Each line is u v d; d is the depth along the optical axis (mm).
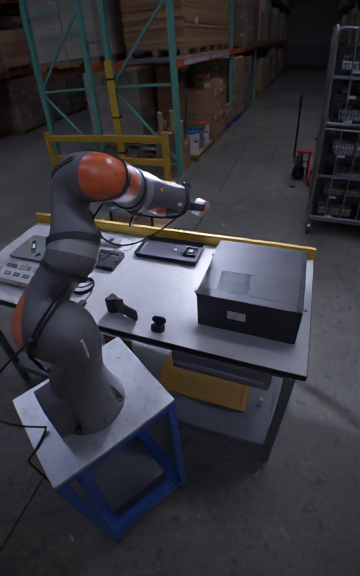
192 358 1293
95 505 1430
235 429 1647
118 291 1511
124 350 1212
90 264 807
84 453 911
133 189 860
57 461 894
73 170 777
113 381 1012
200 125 5742
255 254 1385
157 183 1018
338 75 2510
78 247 775
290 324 1140
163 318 1282
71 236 768
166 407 1031
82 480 1526
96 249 819
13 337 796
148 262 1684
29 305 770
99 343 828
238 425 1663
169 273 1597
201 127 5616
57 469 875
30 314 759
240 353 1183
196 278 1551
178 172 4964
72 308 782
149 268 1641
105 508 1419
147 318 1357
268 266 1312
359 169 2913
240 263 1340
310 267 1562
